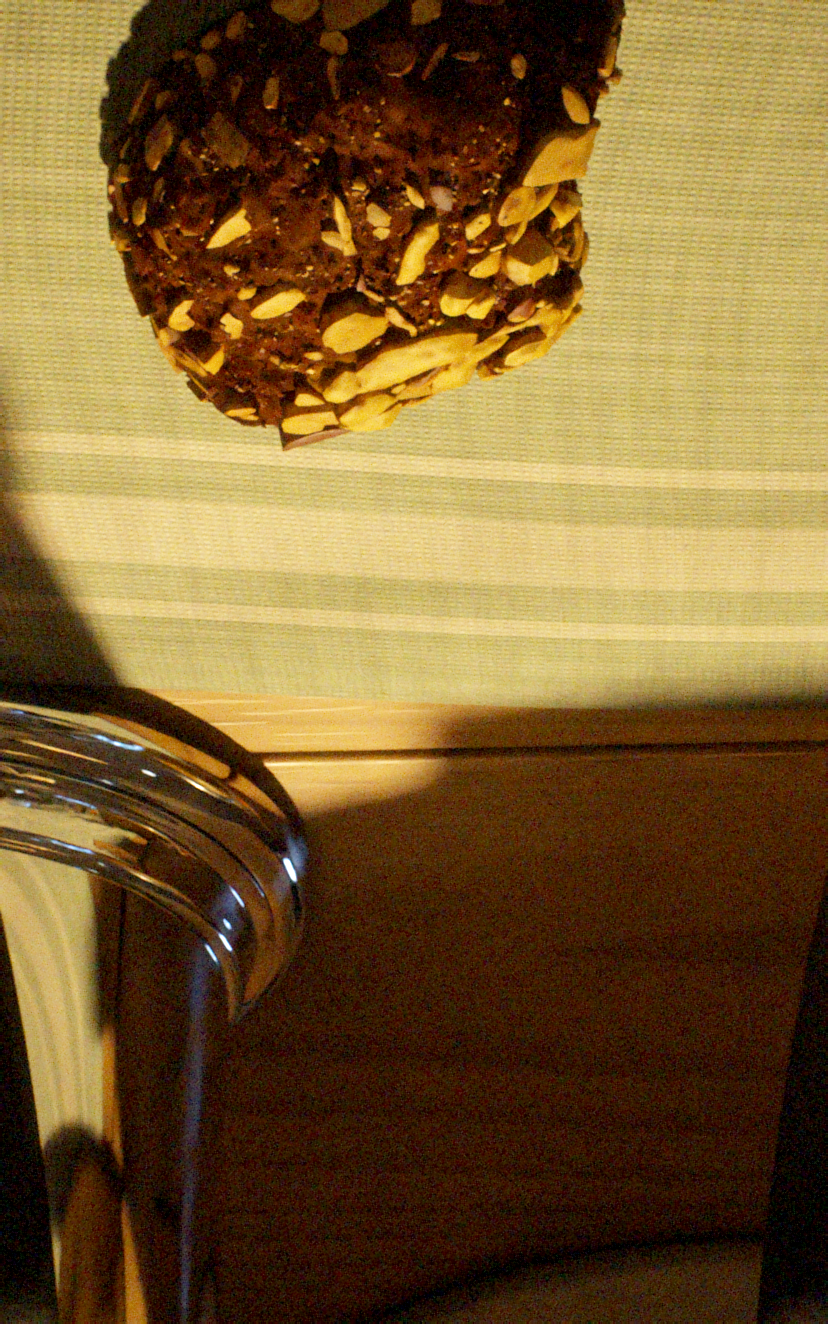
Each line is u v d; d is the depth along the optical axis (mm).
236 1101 485
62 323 323
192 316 299
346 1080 480
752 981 459
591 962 451
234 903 407
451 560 361
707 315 327
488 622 372
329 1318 565
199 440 340
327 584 364
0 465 342
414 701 386
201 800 391
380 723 393
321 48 280
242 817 396
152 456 342
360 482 348
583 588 367
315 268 290
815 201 312
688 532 359
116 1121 376
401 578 363
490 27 280
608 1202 525
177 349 309
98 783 384
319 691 383
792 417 342
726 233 316
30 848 380
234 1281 546
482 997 459
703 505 354
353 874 426
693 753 404
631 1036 472
